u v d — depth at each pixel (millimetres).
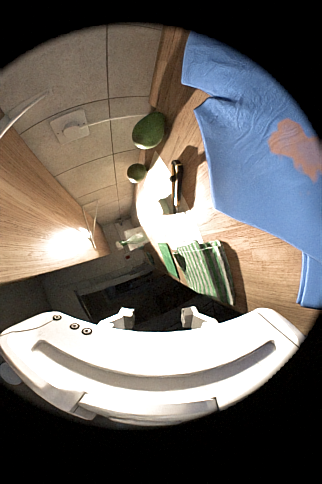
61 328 53
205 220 210
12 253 95
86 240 480
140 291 3030
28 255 126
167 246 472
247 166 79
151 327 1411
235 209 123
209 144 114
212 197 156
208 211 192
